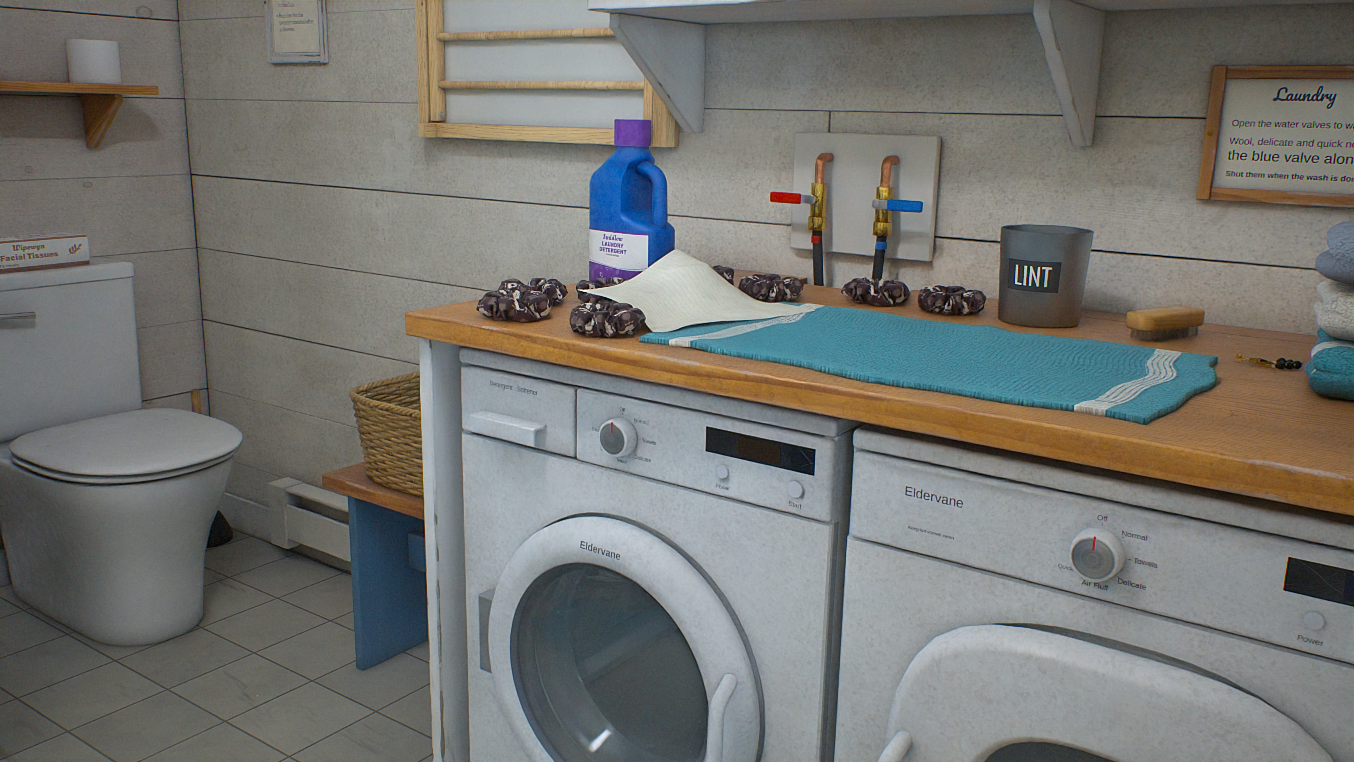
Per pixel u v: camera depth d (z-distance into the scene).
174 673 2.379
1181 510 1.031
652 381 1.333
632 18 1.839
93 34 2.771
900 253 1.850
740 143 2.013
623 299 1.517
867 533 1.227
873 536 1.223
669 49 1.932
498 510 1.601
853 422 1.289
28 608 2.667
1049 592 1.121
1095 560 1.062
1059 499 1.094
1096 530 1.068
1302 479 0.942
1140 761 1.050
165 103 2.948
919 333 1.463
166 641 2.519
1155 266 1.642
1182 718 1.022
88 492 2.308
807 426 1.273
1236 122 1.540
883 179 1.802
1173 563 1.041
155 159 2.949
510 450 1.565
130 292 2.746
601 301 1.525
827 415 1.269
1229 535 1.008
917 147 1.800
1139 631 1.075
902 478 1.190
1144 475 1.018
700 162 2.070
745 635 1.391
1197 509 1.022
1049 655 1.090
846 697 1.286
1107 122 1.645
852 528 1.237
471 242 2.457
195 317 3.109
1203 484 0.989
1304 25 1.479
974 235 1.793
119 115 2.854
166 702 2.263
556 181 2.282
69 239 2.636
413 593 2.489
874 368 1.256
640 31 1.860
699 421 1.359
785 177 1.972
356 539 2.334
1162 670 1.046
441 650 1.691
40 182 2.724
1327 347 1.173
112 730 2.159
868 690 1.267
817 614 1.313
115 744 2.112
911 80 1.806
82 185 2.806
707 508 1.380
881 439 1.198
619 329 1.405
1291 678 1.003
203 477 2.415
